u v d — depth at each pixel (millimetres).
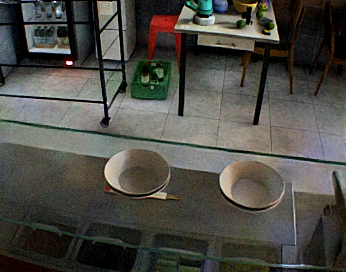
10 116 2931
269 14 2754
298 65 3692
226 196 556
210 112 3008
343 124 2920
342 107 3117
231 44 2477
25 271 600
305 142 2732
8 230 1006
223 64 3642
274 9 3423
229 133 2803
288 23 3479
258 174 613
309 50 3600
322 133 2821
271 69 3598
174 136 2765
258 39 2404
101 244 1046
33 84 3319
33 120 2892
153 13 3681
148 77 3230
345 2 3213
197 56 3761
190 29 2457
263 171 610
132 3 3497
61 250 1008
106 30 3453
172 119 2926
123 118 2927
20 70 3529
